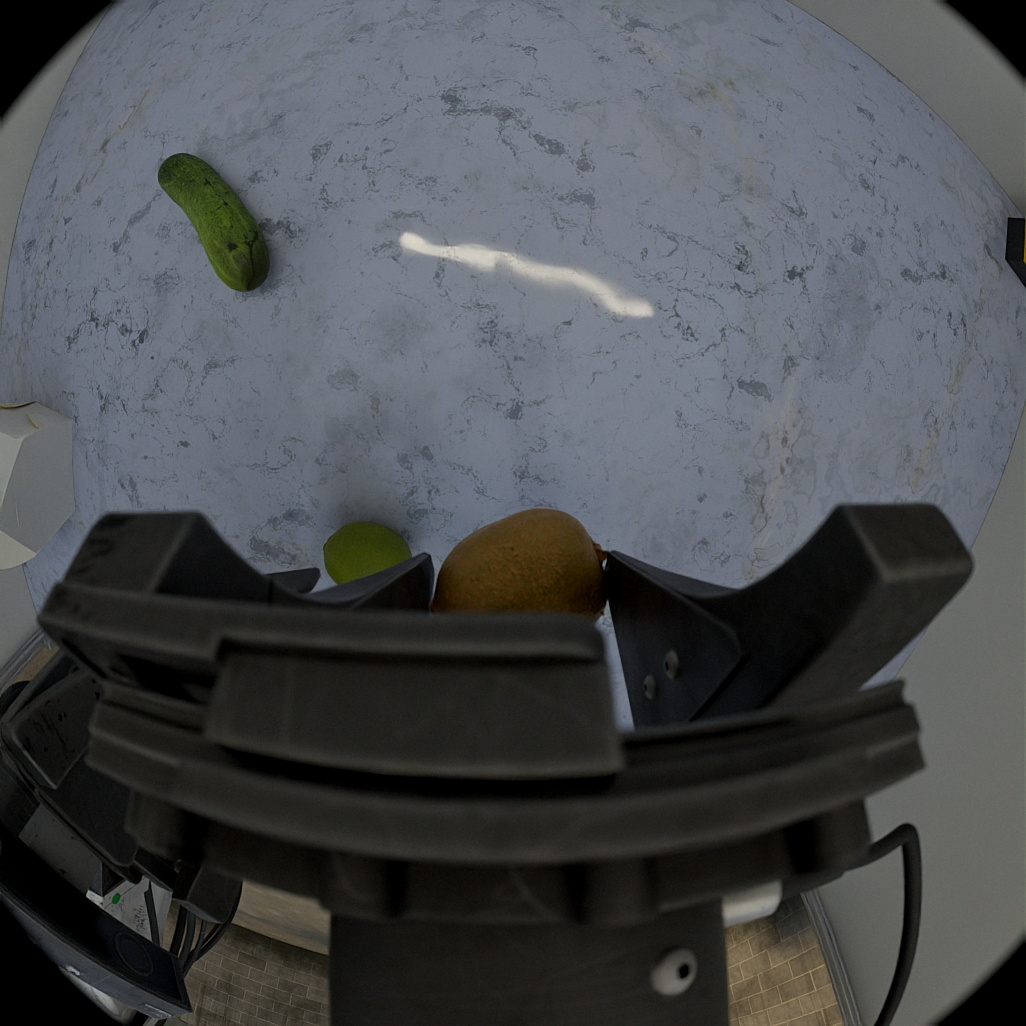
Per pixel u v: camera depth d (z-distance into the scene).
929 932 0.213
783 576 0.053
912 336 0.316
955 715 0.366
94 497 0.350
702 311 0.314
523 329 0.318
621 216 0.286
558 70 0.234
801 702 0.057
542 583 0.129
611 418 0.346
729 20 0.201
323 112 0.237
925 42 0.118
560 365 0.329
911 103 0.209
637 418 0.347
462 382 0.332
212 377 0.316
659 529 0.384
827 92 0.224
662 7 0.201
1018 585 0.325
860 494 0.379
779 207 0.278
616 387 0.337
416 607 0.130
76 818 0.063
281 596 0.058
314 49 0.207
